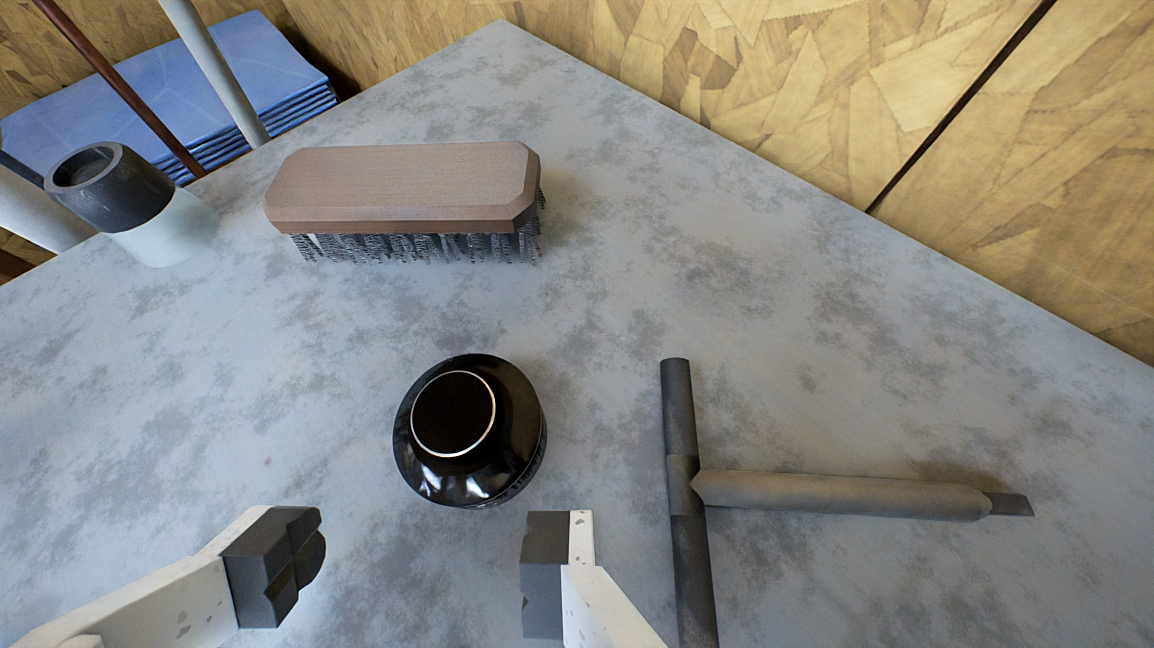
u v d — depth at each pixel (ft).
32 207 0.717
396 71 1.873
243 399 0.552
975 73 0.446
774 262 0.584
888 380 0.489
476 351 0.557
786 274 0.573
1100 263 0.465
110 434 0.544
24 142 2.045
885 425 0.465
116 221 0.604
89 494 0.507
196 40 0.966
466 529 0.451
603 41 0.821
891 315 0.530
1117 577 0.383
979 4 0.413
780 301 0.553
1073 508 0.412
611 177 0.696
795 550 0.415
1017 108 0.439
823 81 0.564
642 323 0.555
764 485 0.414
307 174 0.579
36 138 2.046
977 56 0.437
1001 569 0.393
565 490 0.461
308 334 0.594
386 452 0.500
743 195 0.651
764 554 0.415
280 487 0.490
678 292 0.574
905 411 0.471
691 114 0.768
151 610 0.236
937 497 0.396
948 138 0.499
